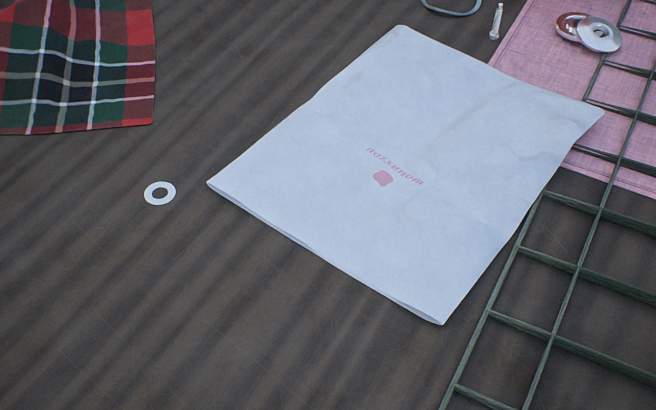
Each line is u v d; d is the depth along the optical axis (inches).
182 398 17.81
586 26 27.02
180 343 18.83
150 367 18.37
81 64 25.95
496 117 23.67
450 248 20.55
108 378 18.16
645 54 26.99
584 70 26.34
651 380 17.95
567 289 20.01
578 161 23.26
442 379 18.19
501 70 26.32
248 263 20.55
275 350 18.71
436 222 21.17
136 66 26.35
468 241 20.65
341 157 22.97
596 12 28.77
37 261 20.56
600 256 20.78
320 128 23.76
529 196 21.79
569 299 19.80
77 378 18.16
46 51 25.33
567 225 21.54
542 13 28.71
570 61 26.69
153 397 17.83
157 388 17.99
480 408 17.68
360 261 20.53
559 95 24.67
